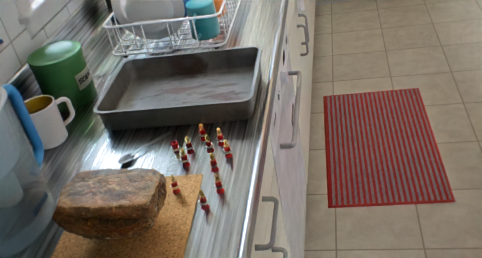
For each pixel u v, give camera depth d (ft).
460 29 10.371
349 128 8.313
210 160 3.197
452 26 10.530
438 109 8.347
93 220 2.644
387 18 11.334
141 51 4.938
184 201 3.049
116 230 2.644
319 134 8.349
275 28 4.803
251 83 4.042
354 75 9.638
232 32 4.935
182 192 3.118
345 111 8.712
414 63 9.619
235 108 3.577
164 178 2.961
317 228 6.720
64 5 5.041
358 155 7.733
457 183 6.944
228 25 5.085
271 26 4.854
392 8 11.702
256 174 3.141
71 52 4.068
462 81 8.874
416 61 9.665
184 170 3.304
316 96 9.278
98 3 5.597
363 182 7.243
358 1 12.337
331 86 9.464
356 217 6.759
